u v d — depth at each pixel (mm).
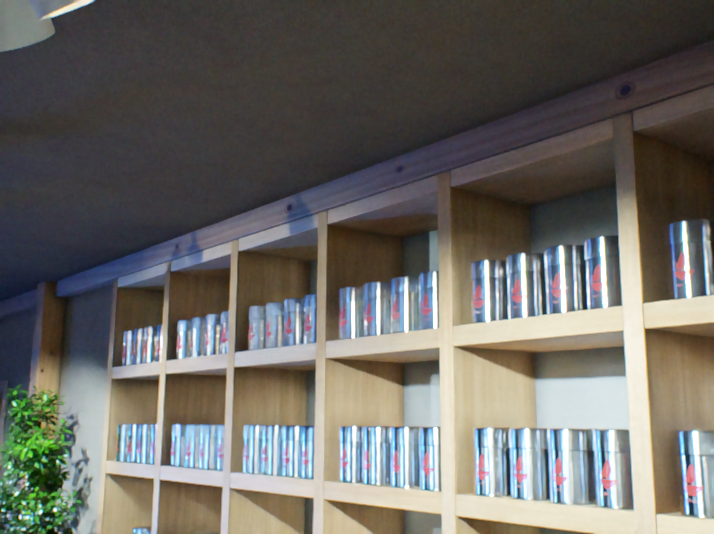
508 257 1312
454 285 1391
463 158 1391
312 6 981
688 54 1087
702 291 1059
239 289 1948
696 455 1030
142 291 2552
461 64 1136
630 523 1079
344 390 1658
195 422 2216
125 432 2377
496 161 1341
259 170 1617
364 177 1598
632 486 1111
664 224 1165
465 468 1347
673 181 1196
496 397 1417
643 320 1099
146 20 1019
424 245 1760
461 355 1378
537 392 1480
